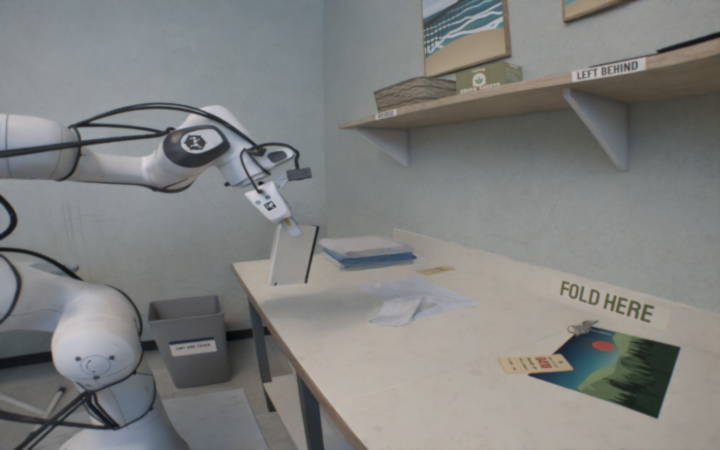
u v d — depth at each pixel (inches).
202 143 22.45
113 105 70.60
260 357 58.92
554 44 33.28
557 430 17.11
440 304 38.15
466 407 20.15
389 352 27.94
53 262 20.99
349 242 56.38
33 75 62.57
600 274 33.06
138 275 80.20
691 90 21.91
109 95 69.72
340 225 89.59
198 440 23.36
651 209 27.86
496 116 42.08
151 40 70.48
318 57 87.30
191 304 75.94
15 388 62.94
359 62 71.52
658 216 27.35
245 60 80.34
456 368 25.11
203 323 66.47
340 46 78.42
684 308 25.13
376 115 47.44
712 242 23.68
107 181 22.62
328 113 88.59
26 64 61.73
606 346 26.21
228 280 89.64
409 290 42.93
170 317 74.26
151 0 68.26
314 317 35.21
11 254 67.09
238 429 25.06
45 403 58.72
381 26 62.15
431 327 32.48
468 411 19.72
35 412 54.10
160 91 74.21
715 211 23.32
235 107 82.09
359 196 78.78
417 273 49.90
